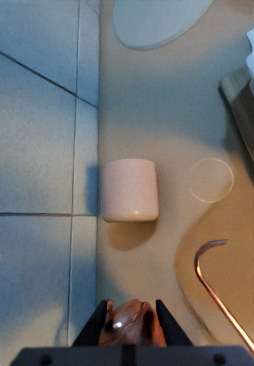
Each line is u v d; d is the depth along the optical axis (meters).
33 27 0.353
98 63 0.475
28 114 0.331
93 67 0.461
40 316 0.316
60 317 0.341
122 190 0.302
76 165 0.397
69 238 0.370
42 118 0.350
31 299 0.308
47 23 0.376
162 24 0.387
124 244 0.380
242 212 0.291
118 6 0.452
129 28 0.427
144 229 0.364
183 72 0.364
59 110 0.379
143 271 0.355
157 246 0.348
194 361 0.120
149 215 0.303
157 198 0.324
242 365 0.116
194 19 0.359
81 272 0.383
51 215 0.348
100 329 0.206
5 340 0.276
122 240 0.383
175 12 0.376
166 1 0.386
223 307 0.217
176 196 0.342
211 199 0.314
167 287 0.331
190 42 0.364
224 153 0.313
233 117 0.313
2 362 0.271
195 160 0.334
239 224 0.291
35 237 0.321
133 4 0.427
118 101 0.429
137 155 0.390
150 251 0.353
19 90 0.324
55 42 0.386
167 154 0.360
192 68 0.356
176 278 0.326
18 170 0.310
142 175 0.309
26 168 0.320
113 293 0.378
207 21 0.353
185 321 0.311
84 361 0.121
